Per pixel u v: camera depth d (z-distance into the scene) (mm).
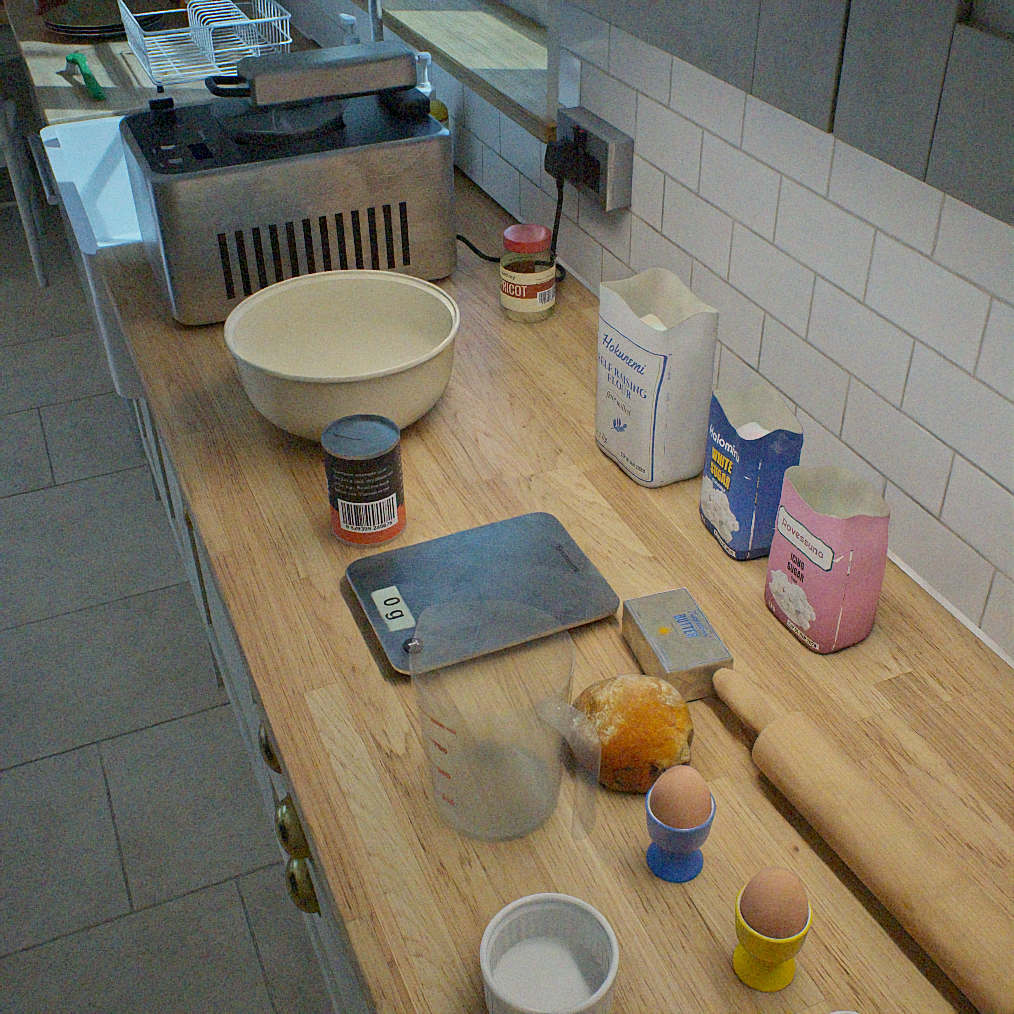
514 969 807
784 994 798
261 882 1965
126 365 1930
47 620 2502
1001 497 1012
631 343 1204
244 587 1151
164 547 2699
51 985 1819
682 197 1379
